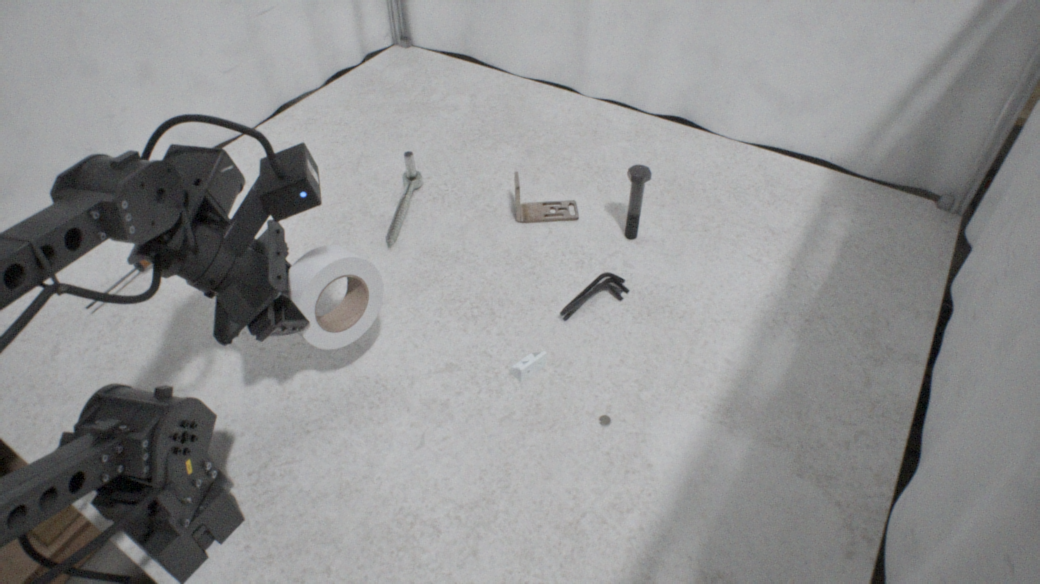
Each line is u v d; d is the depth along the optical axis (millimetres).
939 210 1052
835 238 1008
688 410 792
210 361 859
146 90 1058
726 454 748
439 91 1352
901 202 1068
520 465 744
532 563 665
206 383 833
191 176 611
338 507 711
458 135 1232
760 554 666
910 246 992
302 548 680
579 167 1152
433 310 916
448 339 878
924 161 1061
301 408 804
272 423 789
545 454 753
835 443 755
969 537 451
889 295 920
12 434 782
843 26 1007
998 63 922
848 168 1132
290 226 1052
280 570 663
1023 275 641
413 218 1061
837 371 828
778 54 1079
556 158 1173
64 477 498
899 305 906
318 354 864
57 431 785
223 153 624
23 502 463
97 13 955
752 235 1016
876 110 1048
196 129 1180
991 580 411
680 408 794
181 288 957
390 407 803
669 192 1097
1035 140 854
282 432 780
